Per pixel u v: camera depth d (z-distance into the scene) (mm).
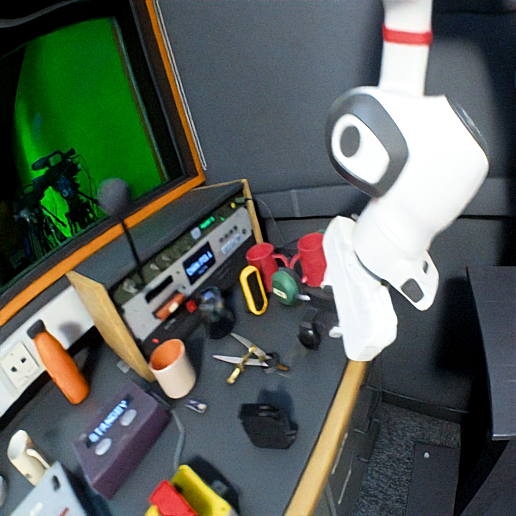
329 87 654
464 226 606
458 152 201
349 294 367
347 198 736
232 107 863
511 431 227
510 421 237
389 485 825
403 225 265
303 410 413
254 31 689
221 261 750
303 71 672
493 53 385
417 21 250
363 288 336
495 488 432
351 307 357
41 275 644
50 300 669
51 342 532
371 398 780
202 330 674
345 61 599
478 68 428
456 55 447
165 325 608
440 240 663
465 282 665
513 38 326
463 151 198
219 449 401
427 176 226
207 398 493
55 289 681
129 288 511
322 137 734
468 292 671
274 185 918
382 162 246
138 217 880
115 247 667
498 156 484
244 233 818
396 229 271
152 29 848
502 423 242
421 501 726
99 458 380
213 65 823
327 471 337
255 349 547
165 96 977
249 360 531
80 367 705
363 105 247
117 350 649
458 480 716
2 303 588
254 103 808
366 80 593
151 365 502
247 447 391
